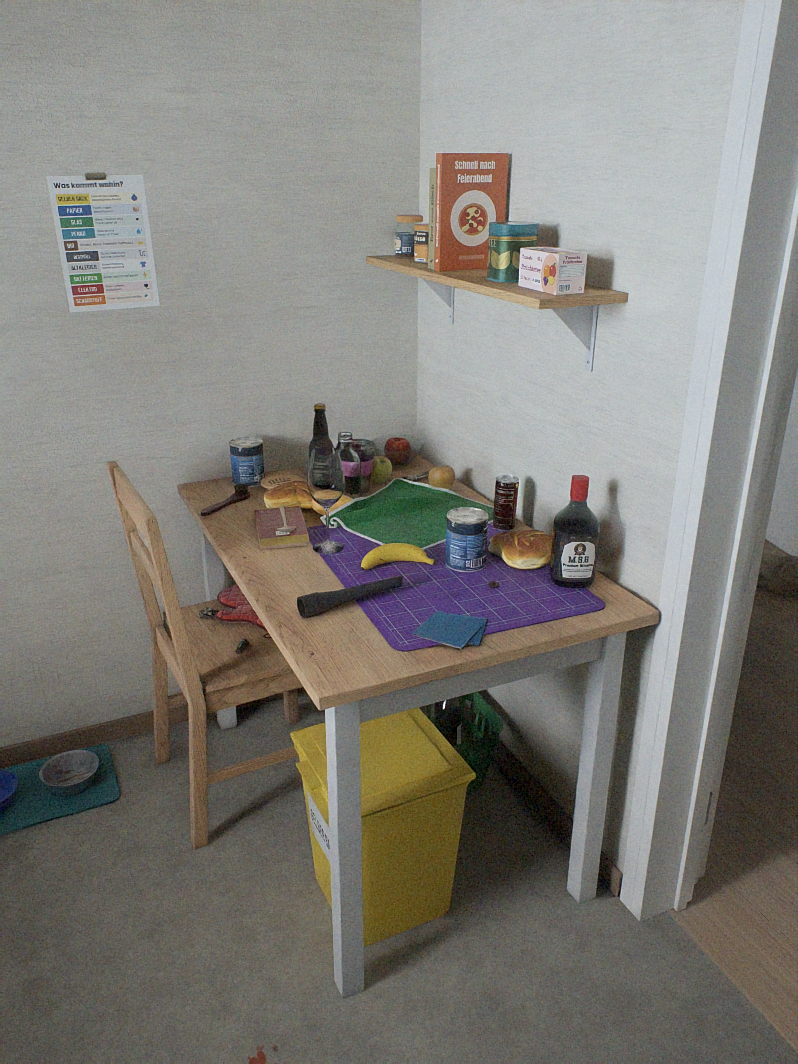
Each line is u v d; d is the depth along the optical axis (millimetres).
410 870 1823
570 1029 1699
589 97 1656
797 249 1404
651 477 1669
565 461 1919
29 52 1864
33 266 2010
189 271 2157
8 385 2078
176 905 1972
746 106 1319
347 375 2435
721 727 1850
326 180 2218
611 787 1969
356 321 2389
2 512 2178
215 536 2006
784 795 2317
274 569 1846
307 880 2038
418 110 2253
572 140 1721
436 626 1607
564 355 1859
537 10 1756
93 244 2045
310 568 1851
